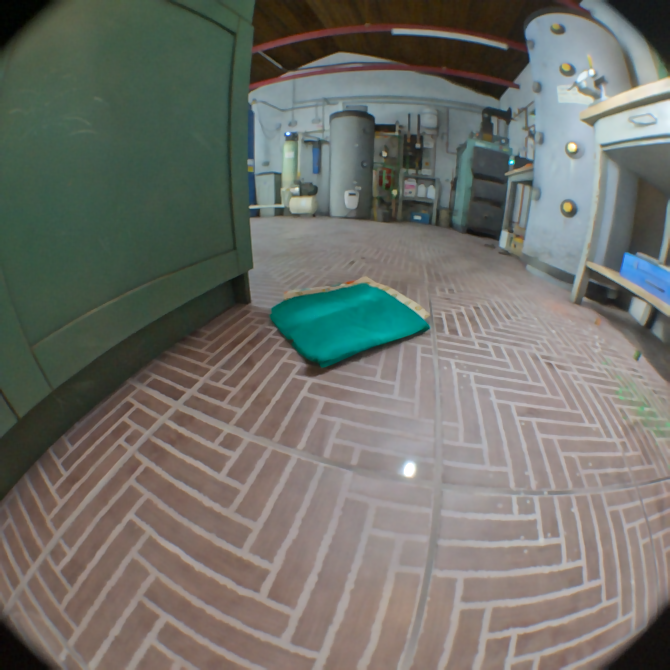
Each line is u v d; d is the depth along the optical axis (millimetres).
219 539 166
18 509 94
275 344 455
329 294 584
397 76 2692
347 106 2638
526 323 560
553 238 907
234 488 215
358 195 3253
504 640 62
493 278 938
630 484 135
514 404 312
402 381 369
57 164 127
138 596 94
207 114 305
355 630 101
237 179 436
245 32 254
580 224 743
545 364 397
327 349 392
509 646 54
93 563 101
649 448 161
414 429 288
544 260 993
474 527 171
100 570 99
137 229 272
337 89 3095
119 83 139
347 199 3189
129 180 232
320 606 121
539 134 755
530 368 388
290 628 102
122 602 81
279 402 329
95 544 119
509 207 1948
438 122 2956
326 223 2619
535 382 352
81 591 68
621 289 613
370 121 2751
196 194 358
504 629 72
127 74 139
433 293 715
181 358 406
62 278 182
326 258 1061
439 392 346
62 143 119
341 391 351
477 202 2536
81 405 255
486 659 51
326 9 1439
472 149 2221
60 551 90
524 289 843
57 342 183
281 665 71
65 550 95
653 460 139
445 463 242
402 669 64
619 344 464
